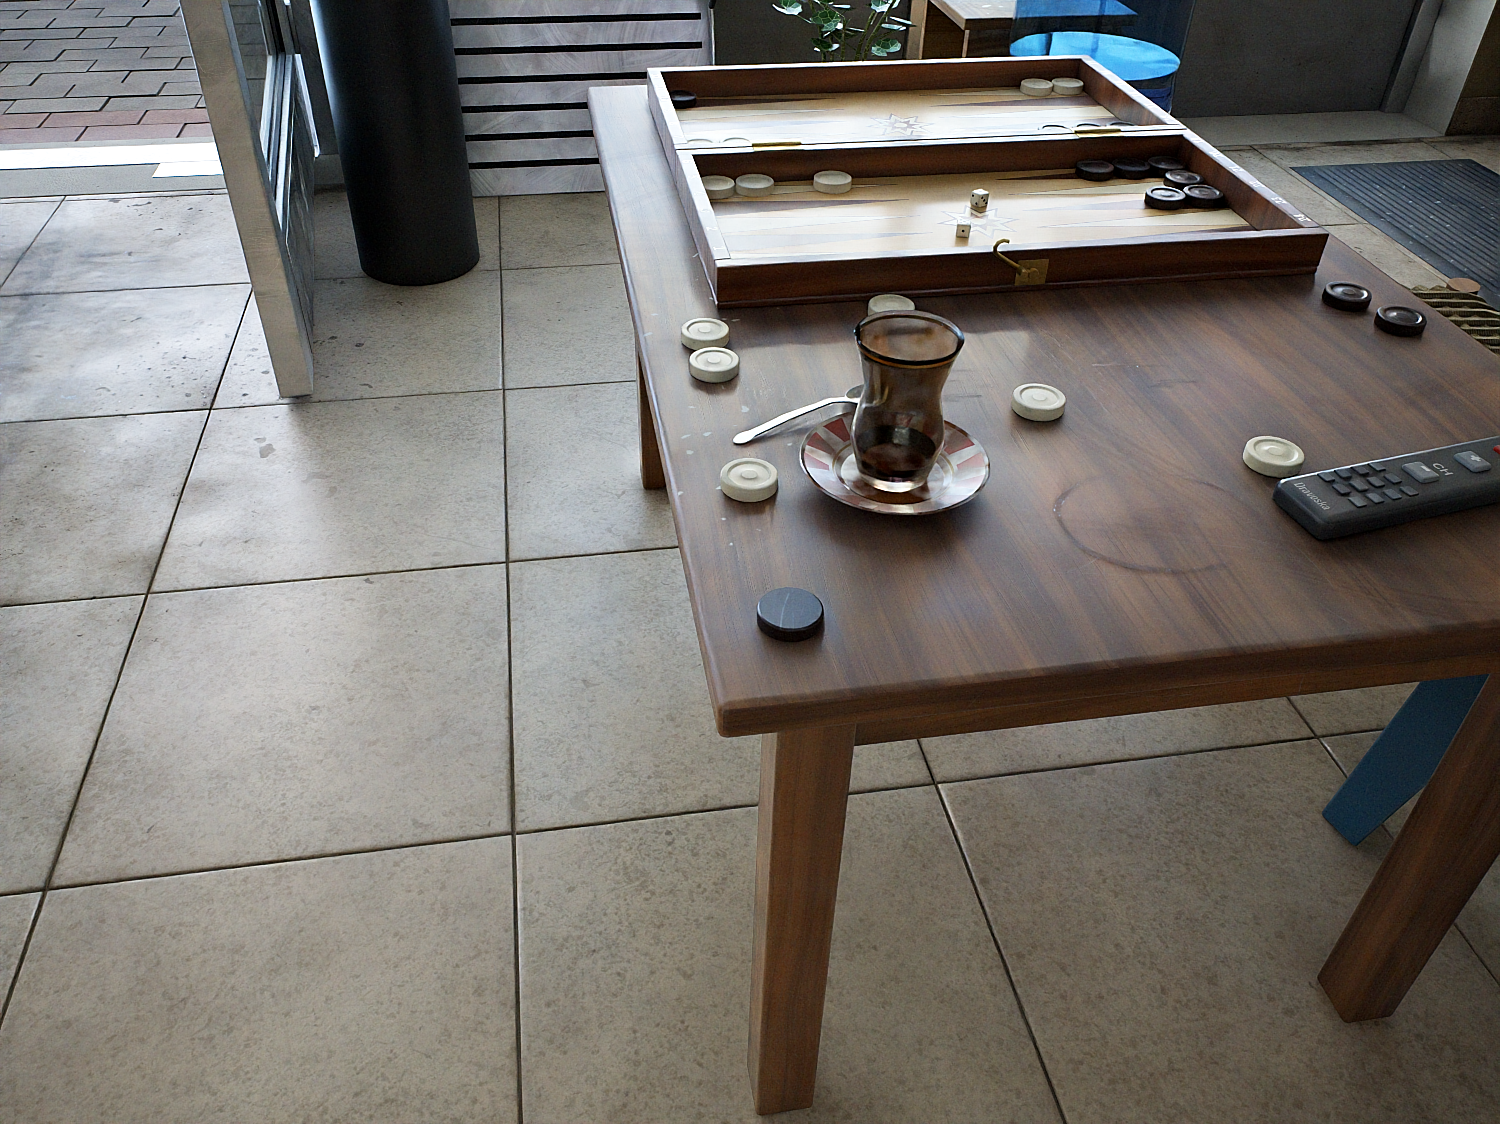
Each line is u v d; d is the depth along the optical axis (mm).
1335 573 639
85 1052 916
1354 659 607
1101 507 683
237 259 2031
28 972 968
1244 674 600
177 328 1834
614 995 961
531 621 1316
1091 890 1050
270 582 1362
